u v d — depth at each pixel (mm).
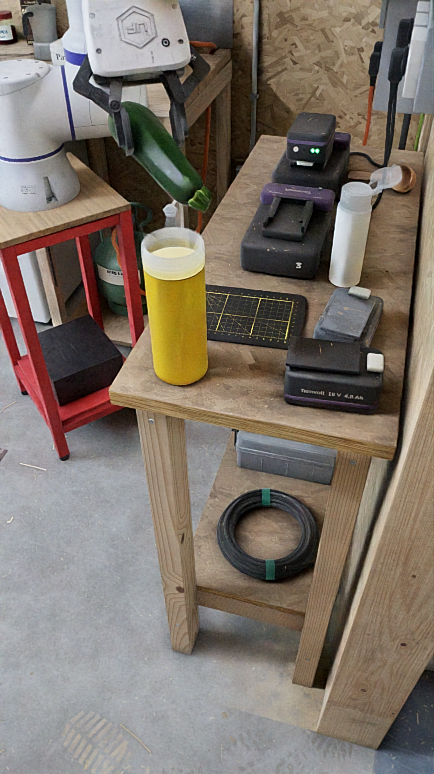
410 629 876
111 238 2043
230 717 1296
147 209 2116
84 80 612
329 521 904
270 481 1505
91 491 1735
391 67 944
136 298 1603
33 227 1350
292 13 1802
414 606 832
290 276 978
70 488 1744
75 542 1615
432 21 892
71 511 1687
